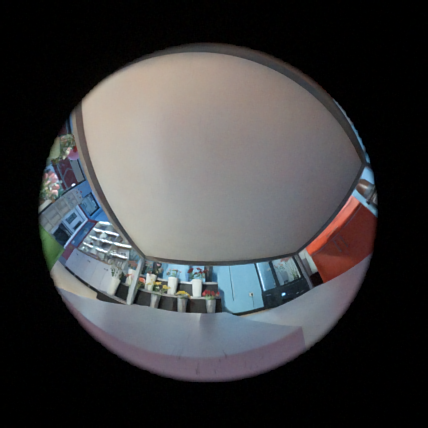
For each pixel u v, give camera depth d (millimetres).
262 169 313
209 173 328
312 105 112
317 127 162
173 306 1021
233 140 253
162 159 286
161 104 168
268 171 316
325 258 618
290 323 154
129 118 174
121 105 135
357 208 297
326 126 141
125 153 250
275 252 813
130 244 594
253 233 566
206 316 218
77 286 494
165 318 149
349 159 180
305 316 144
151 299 935
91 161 229
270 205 424
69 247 1265
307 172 297
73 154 694
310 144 216
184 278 1732
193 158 292
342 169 235
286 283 1016
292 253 895
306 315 146
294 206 429
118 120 167
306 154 247
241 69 94
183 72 104
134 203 399
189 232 541
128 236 570
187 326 114
